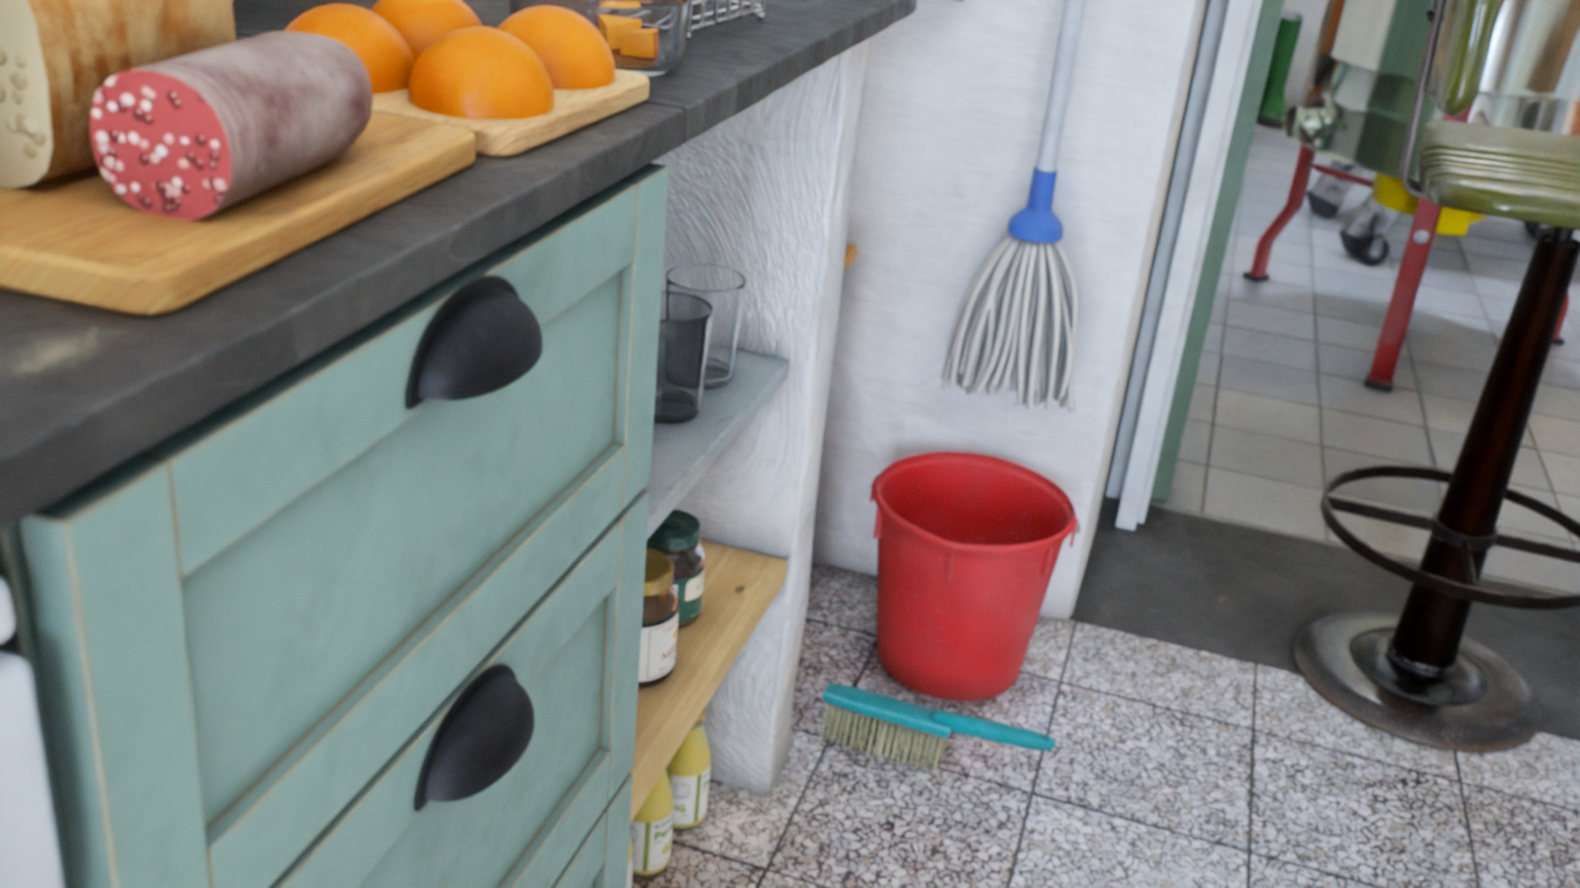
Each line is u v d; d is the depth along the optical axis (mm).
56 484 414
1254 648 2065
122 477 453
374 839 660
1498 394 1824
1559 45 2780
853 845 1615
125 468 458
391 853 698
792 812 1657
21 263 491
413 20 802
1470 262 3945
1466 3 1513
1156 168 1806
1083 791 1738
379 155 632
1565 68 2800
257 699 558
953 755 1778
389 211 615
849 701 1759
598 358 818
